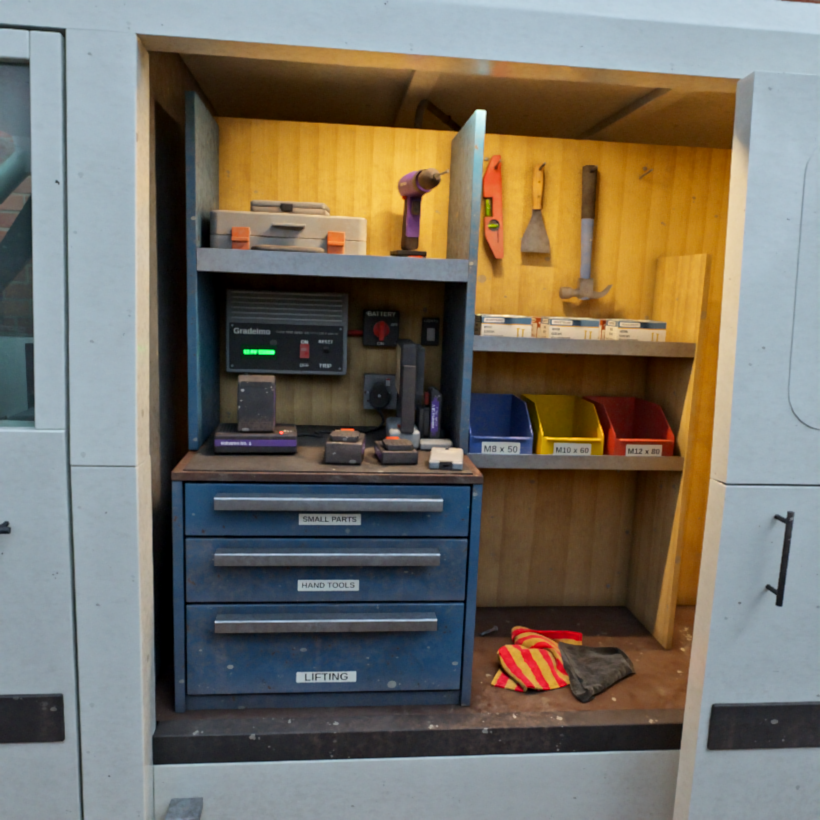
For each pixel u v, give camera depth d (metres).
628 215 1.918
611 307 1.955
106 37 1.192
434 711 1.538
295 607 1.484
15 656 1.295
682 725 1.531
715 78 1.316
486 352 1.940
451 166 1.831
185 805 1.407
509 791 1.515
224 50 1.268
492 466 1.728
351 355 1.904
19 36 1.179
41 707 1.308
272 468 1.453
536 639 1.775
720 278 1.972
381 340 1.849
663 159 1.903
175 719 1.474
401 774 1.483
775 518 1.312
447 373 1.826
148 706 1.380
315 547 1.467
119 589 1.295
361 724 1.479
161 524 1.613
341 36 1.231
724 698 1.368
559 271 1.924
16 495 1.249
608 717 1.538
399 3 1.238
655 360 1.943
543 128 2.308
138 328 1.250
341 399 1.921
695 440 2.043
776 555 1.329
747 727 1.374
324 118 2.291
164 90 1.555
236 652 1.487
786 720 1.380
